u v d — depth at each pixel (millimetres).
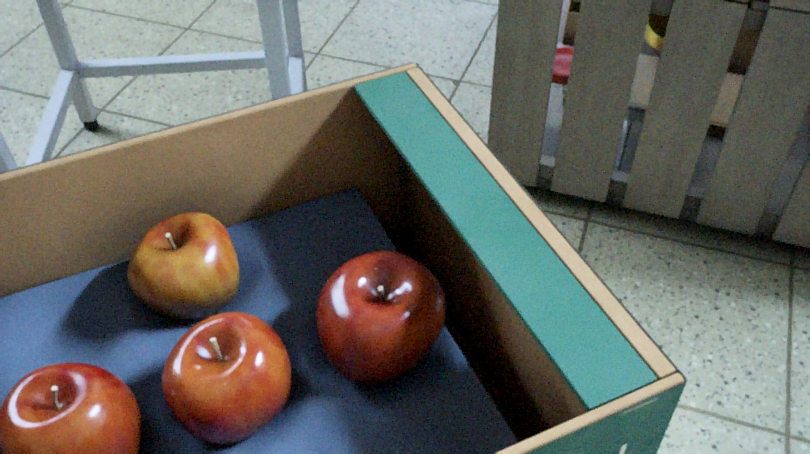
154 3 1747
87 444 409
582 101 1136
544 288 415
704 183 1262
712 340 1090
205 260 499
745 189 1144
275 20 934
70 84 1309
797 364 1061
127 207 531
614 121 1141
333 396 479
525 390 535
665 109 1100
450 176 478
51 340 525
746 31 1380
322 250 582
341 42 1630
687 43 1024
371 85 545
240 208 575
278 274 551
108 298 537
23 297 533
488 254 432
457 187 471
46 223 512
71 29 1673
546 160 1261
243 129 531
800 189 1114
